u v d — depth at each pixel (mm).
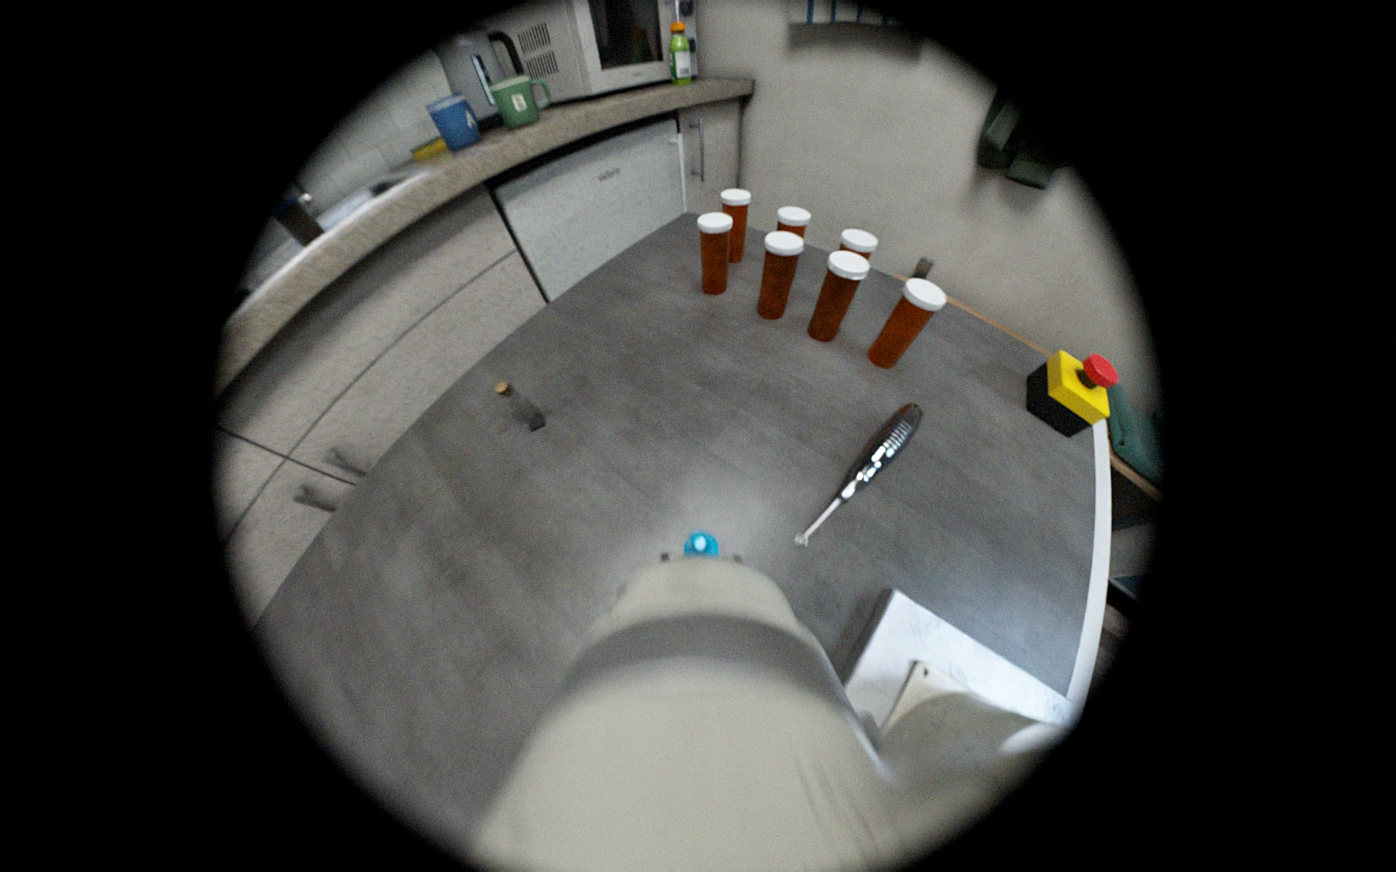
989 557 197
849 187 731
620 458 267
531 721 173
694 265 401
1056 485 215
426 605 214
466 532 244
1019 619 171
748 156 823
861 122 570
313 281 248
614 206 614
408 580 225
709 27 529
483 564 230
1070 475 217
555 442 280
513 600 215
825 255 399
